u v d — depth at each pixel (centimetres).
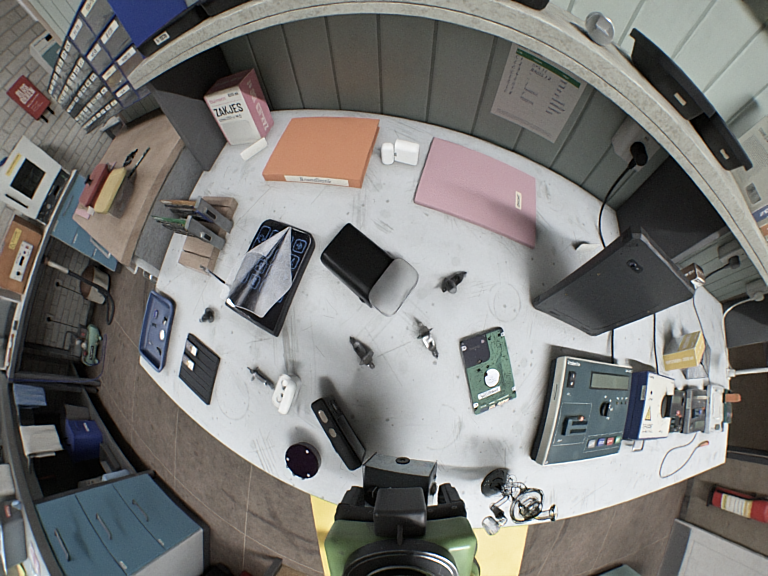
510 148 46.1
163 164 34.1
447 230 40.6
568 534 71.6
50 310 61.0
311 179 42.5
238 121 41.4
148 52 14.5
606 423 25.9
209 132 41.5
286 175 42.3
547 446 26.4
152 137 38.9
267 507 85.8
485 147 46.0
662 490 62.8
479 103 39.3
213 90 33.2
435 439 32.0
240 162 46.6
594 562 57.5
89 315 108.5
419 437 32.2
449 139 46.4
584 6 12.6
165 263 40.3
